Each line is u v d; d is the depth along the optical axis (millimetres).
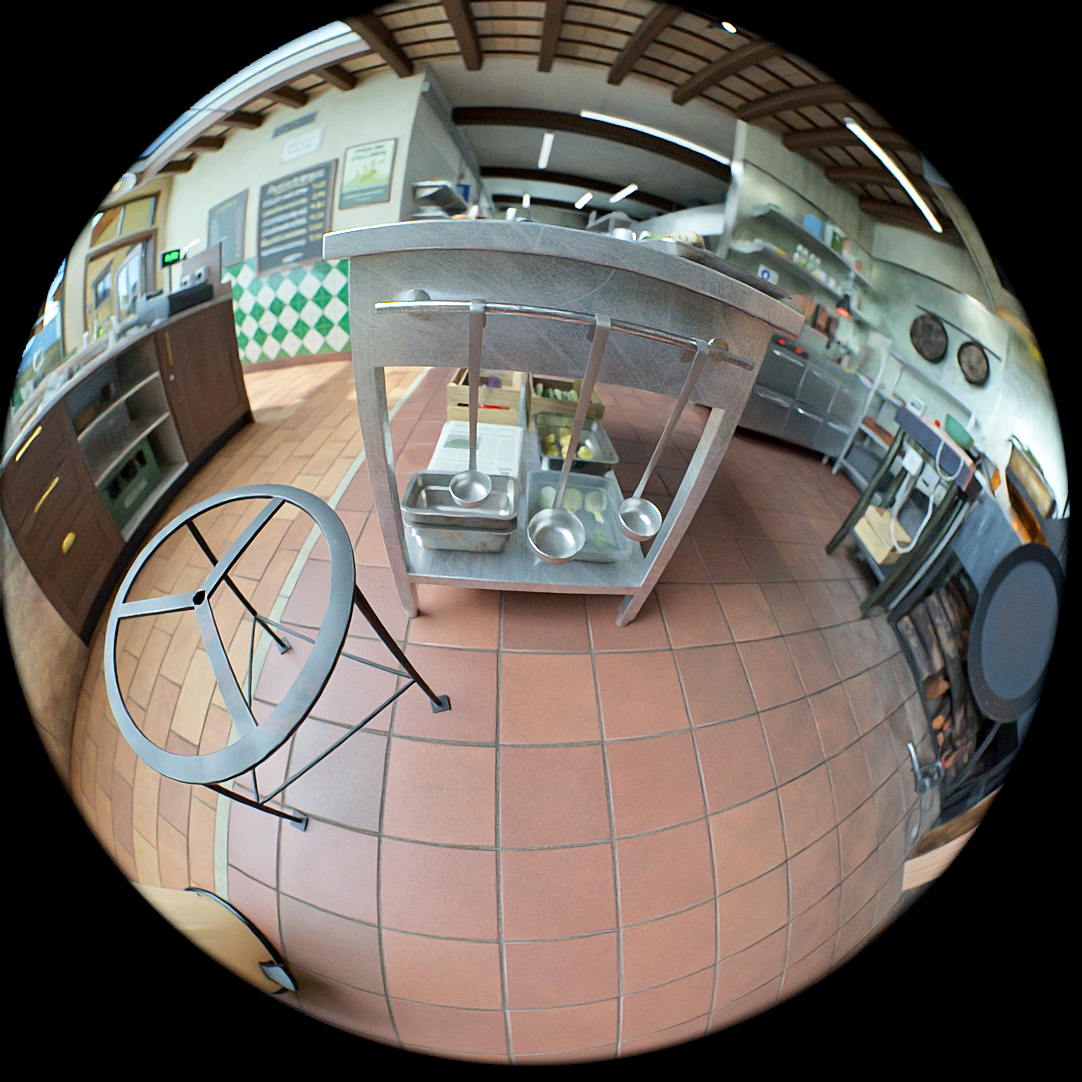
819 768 567
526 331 409
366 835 439
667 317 390
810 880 281
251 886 207
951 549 633
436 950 246
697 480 585
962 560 554
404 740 629
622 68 574
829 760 579
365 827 453
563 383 1664
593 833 514
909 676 751
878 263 1211
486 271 349
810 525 1510
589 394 428
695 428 2183
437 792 553
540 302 381
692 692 793
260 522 372
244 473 1230
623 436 1866
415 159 1478
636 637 917
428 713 690
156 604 233
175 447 992
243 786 412
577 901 383
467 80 940
